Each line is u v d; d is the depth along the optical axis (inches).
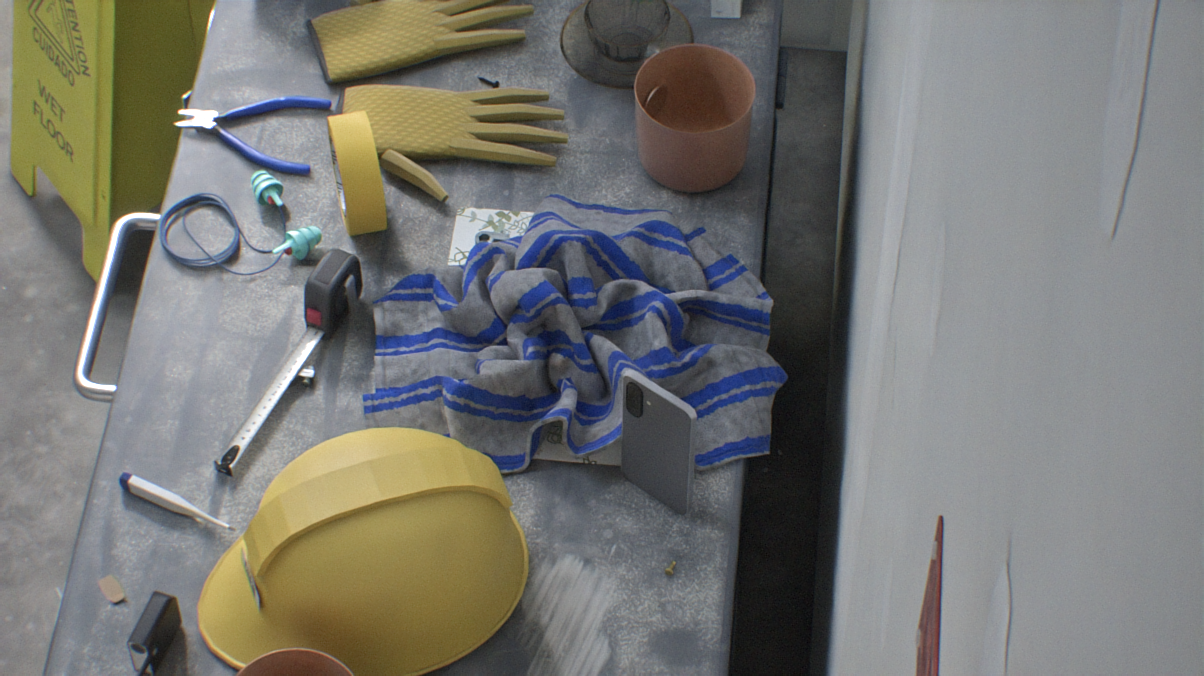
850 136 132.84
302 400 103.06
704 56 108.97
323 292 103.01
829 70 152.17
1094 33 30.89
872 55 109.03
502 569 95.70
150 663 94.86
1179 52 24.06
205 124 110.96
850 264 116.55
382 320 104.55
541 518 99.84
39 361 139.69
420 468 93.76
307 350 103.92
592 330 104.83
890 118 86.50
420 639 94.40
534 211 108.74
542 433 101.22
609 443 99.84
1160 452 23.36
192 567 98.49
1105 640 25.86
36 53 137.68
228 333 104.99
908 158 72.22
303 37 114.54
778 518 133.94
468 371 103.11
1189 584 21.23
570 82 112.99
